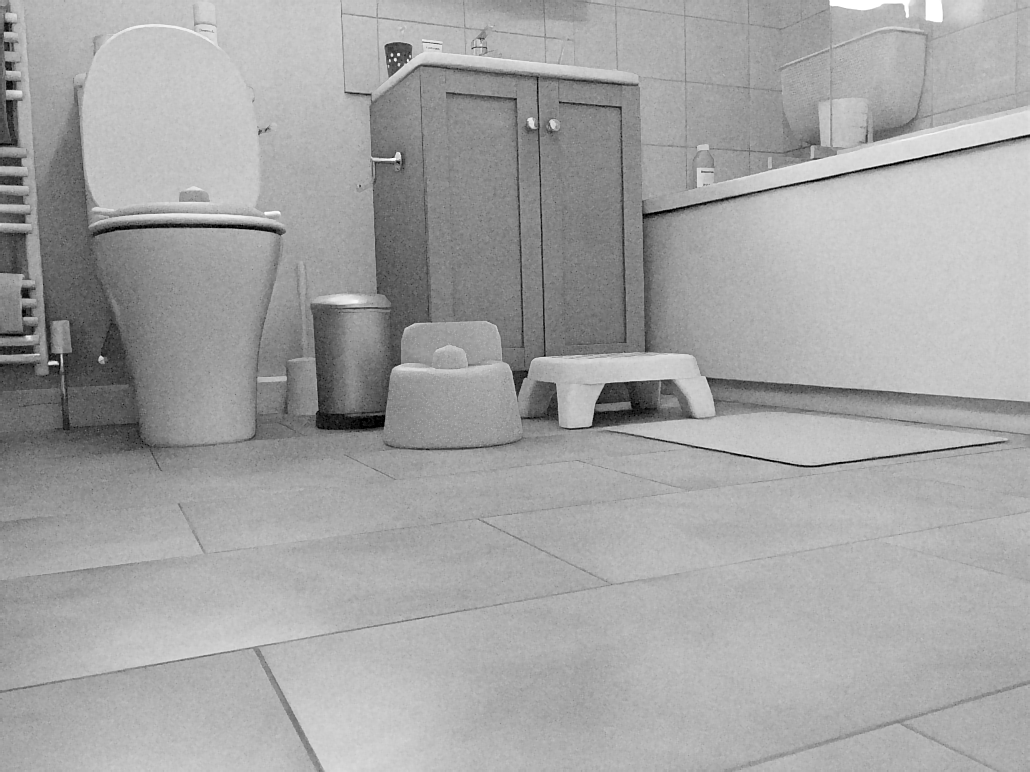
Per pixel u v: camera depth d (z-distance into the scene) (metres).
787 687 0.557
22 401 2.133
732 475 1.282
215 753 0.494
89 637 0.686
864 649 0.615
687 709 0.531
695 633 0.656
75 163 2.164
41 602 0.778
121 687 0.588
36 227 2.059
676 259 2.450
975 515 0.996
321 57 2.395
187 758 0.489
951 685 0.553
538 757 0.478
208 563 0.890
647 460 1.435
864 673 0.575
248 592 0.789
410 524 1.034
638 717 0.522
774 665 0.592
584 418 1.858
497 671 0.596
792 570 0.807
